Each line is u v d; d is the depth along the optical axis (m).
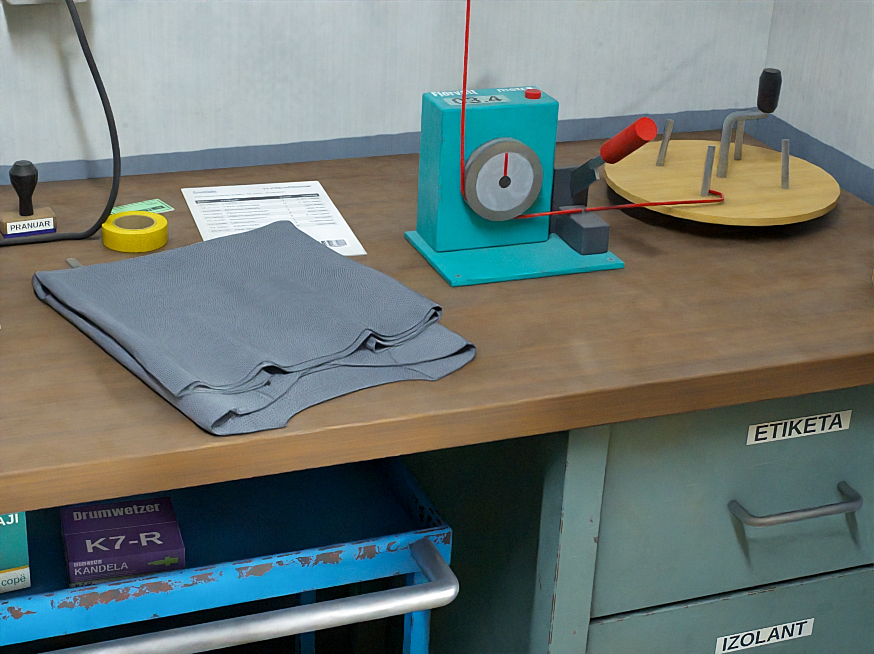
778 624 1.510
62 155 1.630
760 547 1.457
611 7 1.795
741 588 1.472
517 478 1.519
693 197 1.586
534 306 1.395
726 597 1.471
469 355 1.291
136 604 1.294
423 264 1.472
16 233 1.483
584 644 1.404
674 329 1.364
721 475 1.401
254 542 1.413
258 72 1.671
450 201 1.465
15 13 1.553
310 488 1.504
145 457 1.124
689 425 1.363
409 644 1.439
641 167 1.665
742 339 1.352
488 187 1.455
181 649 1.230
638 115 1.869
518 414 1.231
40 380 1.219
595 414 1.260
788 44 1.854
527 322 1.363
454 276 1.433
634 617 1.436
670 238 1.566
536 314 1.379
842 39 1.753
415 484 1.451
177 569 1.357
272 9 1.648
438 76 1.751
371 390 1.230
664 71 1.857
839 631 1.547
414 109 1.757
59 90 1.601
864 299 1.446
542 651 1.405
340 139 1.739
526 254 1.492
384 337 1.297
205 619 1.944
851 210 1.667
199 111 1.665
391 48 1.716
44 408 1.177
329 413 1.192
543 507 1.366
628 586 1.416
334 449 1.181
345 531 1.437
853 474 1.462
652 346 1.330
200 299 1.357
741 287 1.458
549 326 1.357
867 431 1.445
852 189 1.767
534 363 1.289
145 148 1.660
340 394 1.218
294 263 1.436
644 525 1.392
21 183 1.466
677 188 1.609
